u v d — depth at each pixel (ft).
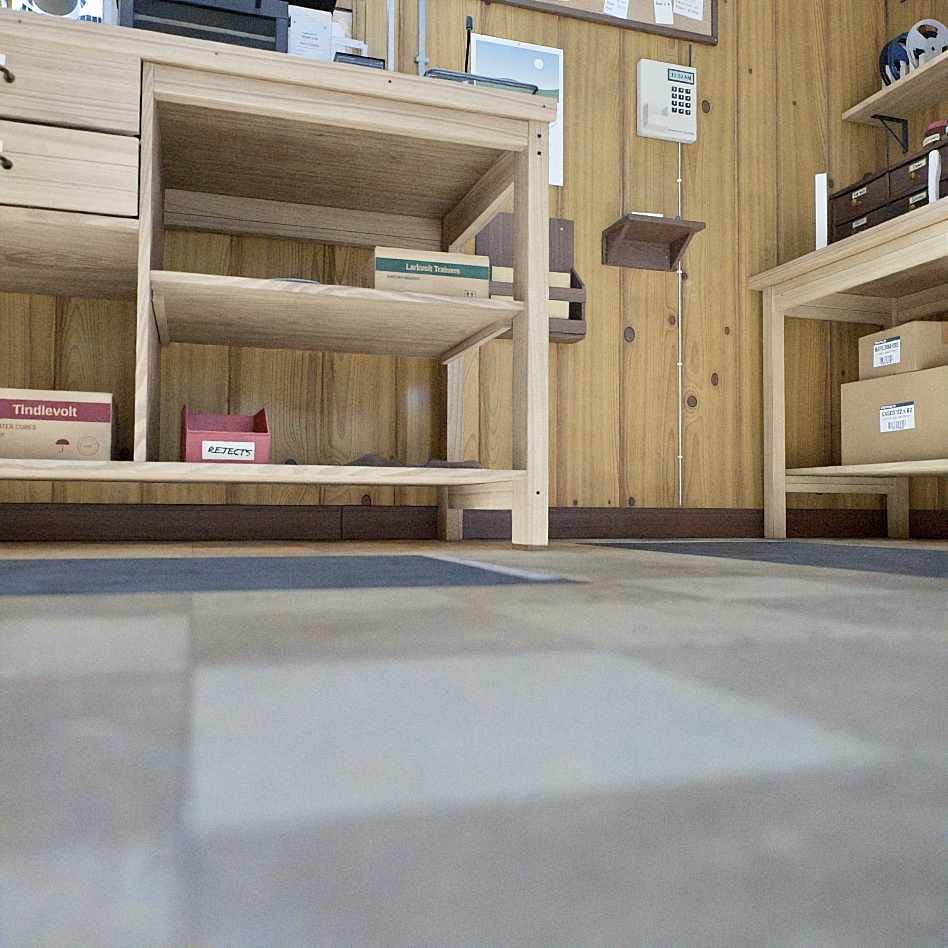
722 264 8.722
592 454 8.201
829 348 9.096
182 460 5.637
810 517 8.882
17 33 4.649
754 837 0.702
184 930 0.542
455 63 7.915
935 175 7.127
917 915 0.568
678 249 8.330
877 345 7.817
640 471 8.352
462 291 5.818
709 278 8.669
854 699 1.222
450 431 7.414
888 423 7.586
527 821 0.735
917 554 5.125
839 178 9.211
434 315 5.858
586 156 8.294
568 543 6.888
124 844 0.679
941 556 4.900
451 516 7.389
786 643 1.736
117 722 1.065
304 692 1.245
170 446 7.035
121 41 4.810
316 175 6.656
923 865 0.649
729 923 0.555
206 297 5.397
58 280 6.064
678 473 8.480
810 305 8.706
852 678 1.376
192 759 0.910
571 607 2.355
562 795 0.803
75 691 1.242
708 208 8.695
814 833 0.712
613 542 6.739
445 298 5.533
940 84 8.388
